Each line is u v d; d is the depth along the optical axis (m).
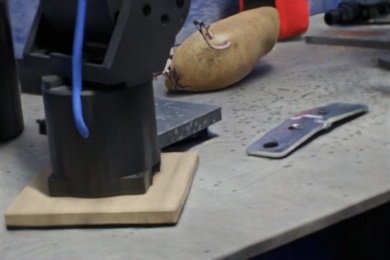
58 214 0.474
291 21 0.889
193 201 0.503
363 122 0.621
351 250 1.126
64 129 0.481
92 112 0.473
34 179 0.525
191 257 0.432
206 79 0.719
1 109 0.628
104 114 0.474
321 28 0.958
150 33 0.471
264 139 0.580
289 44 0.892
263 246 0.447
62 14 0.494
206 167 0.556
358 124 0.618
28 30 0.837
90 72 0.469
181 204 0.482
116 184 0.485
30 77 0.770
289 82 0.745
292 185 0.515
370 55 0.817
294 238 0.460
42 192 0.503
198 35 0.724
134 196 0.485
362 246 1.109
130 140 0.483
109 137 0.478
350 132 0.602
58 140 0.486
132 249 0.447
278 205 0.487
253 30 0.735
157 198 0.480
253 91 0.726
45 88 0.487
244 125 0.636
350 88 0.711
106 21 0.467
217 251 0.436
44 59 0.498
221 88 0.735
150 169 0.497
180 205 0.479
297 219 0.467
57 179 0.491
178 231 0.464
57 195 0.493
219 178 0.535
